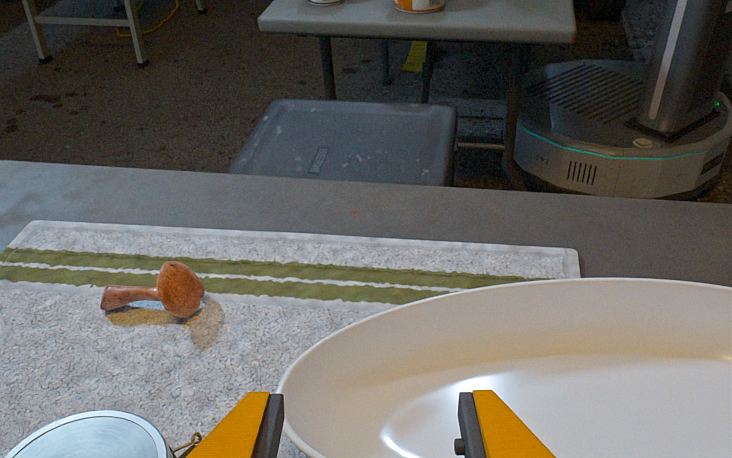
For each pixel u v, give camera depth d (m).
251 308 0.420
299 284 0.437
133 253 0.465
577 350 0.380
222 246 0.470
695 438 0.335
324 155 1.192
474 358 0.375
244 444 0.090
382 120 1.296
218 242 0.474
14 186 0.540
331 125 1.281
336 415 0.339
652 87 1.781
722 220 0.498
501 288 0.372
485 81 2.683
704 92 1.809
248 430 0.093
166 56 2.902
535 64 2.812
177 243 0.473
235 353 0.390
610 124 1.899
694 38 1.642
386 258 0.458
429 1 1.351
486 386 0.362
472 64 2.810
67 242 0.475
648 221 0.497
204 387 0.370
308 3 1.422
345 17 1.354
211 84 2.675
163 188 0.536
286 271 0.448
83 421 0.250
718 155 1.890
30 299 0.428
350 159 1.182
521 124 1.929
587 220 0.499
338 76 2.729
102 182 0.543
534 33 1.312
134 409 0.359
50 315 0.416
